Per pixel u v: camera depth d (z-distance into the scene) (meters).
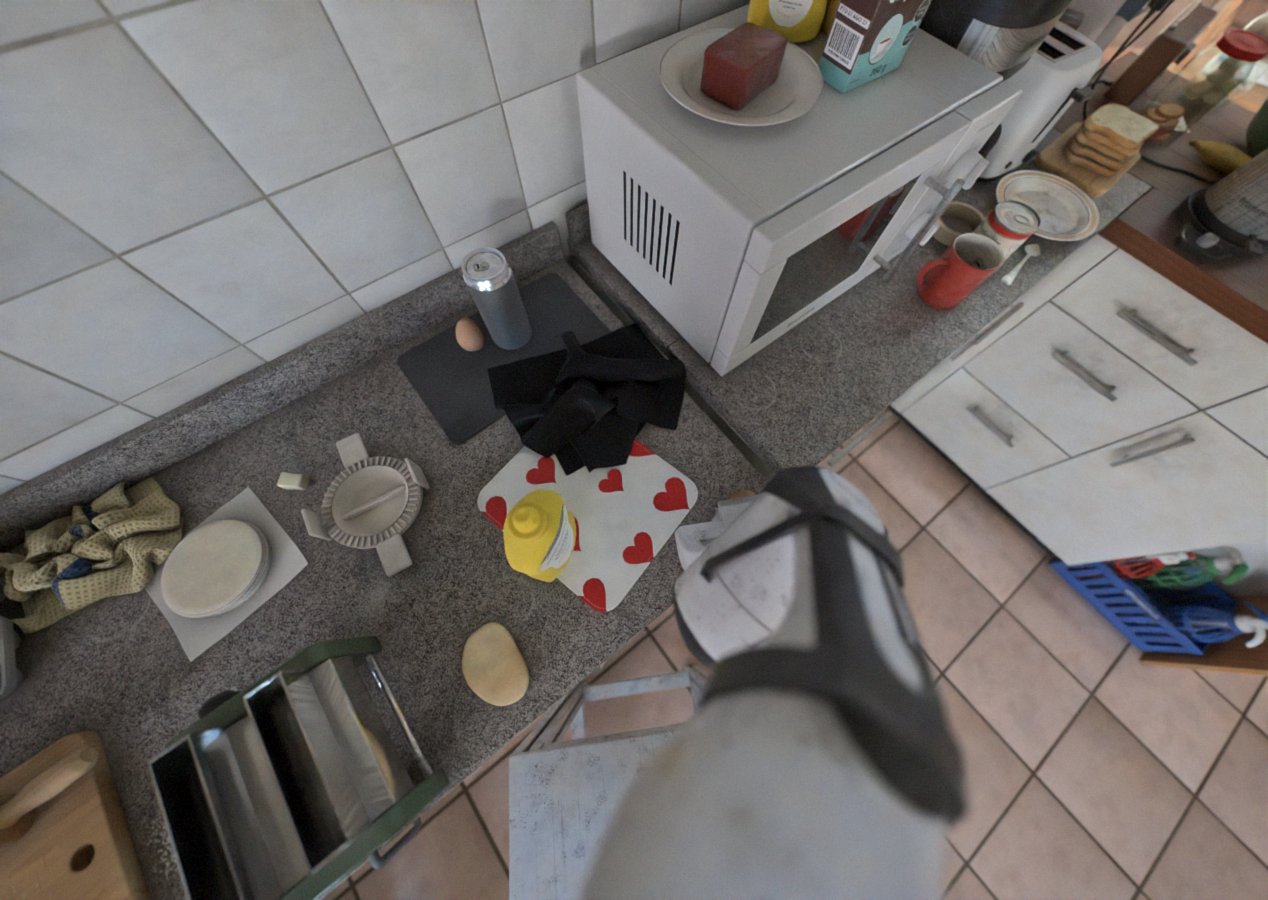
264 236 0.495
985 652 1.383
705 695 0.177
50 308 0.429
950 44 0.595
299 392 0.655
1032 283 0.774
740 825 0.119
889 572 0.235
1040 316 1.064
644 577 0.577
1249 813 1.238
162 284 0.470
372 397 0.669
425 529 0.593
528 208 0.686
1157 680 1.366
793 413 0.657
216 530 0.565
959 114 0.522
